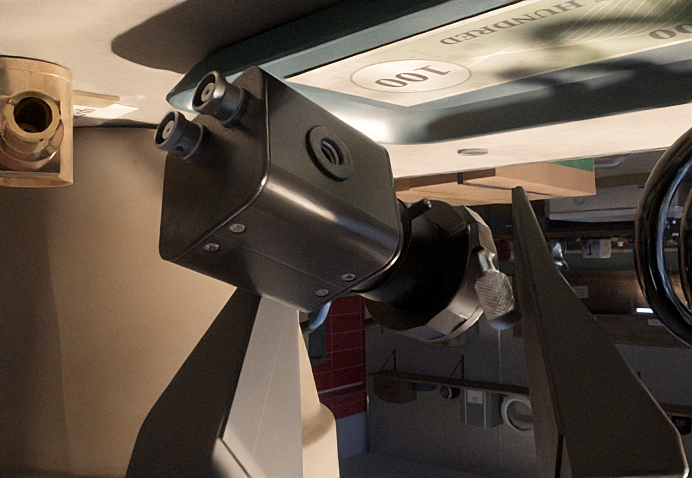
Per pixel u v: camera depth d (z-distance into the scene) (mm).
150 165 341
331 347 7489
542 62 232
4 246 332
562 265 5866
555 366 138
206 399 150
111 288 318
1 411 305
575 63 234
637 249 298
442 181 1537
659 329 5724
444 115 311
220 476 143
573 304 147
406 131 325
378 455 7676
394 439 7630
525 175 1550
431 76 248
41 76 233
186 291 330
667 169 292
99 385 305
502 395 6663
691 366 5569
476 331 6937
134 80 264
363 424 7846
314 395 396
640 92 254
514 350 6657
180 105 241
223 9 190
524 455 6564
